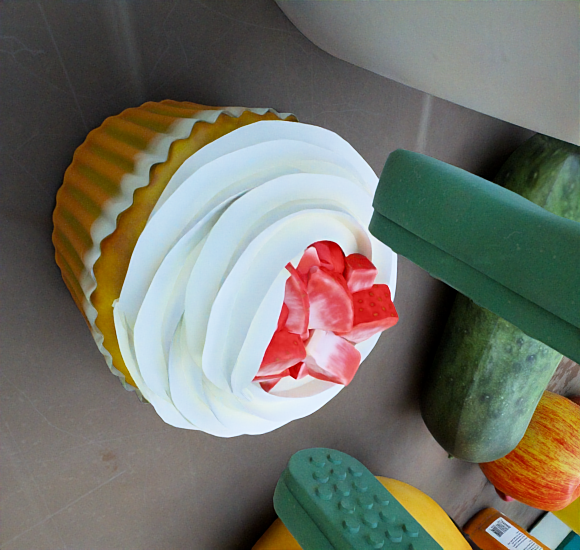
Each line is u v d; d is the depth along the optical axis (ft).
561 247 0.191
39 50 0.329
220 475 0.640
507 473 1.149
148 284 0.312
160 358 0.334
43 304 0.399
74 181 0.351
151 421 0.523
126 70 0.361
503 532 1.514
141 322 0.310
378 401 0.811
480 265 0.214
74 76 0.345
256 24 0.403
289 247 0.312
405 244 0.243
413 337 0.782
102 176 0.336
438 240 0.227
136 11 0.351
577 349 0.189
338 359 0.397
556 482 1.100
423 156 0.245
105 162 0.336
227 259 0.301
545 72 0.283
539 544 1.515
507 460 1.136
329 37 0.397
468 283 0.220
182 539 0.656
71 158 0.364
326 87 0.467
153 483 0.570
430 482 1.162
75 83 0.347
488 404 0.765
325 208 0.318
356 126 0.509
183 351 0.330
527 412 0.798
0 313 0.384
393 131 0.545
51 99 0.343
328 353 0.389
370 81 0.495
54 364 0.428
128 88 0.367
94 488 0.520
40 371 0.423
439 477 1.185
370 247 0.367
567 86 0.282
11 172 0.348
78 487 0.507
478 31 0.290
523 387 0.753
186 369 0.338
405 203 0.239
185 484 0.606
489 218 0.213
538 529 2.278
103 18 0.342
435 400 0.813
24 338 0.403
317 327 0.367
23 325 0.398
